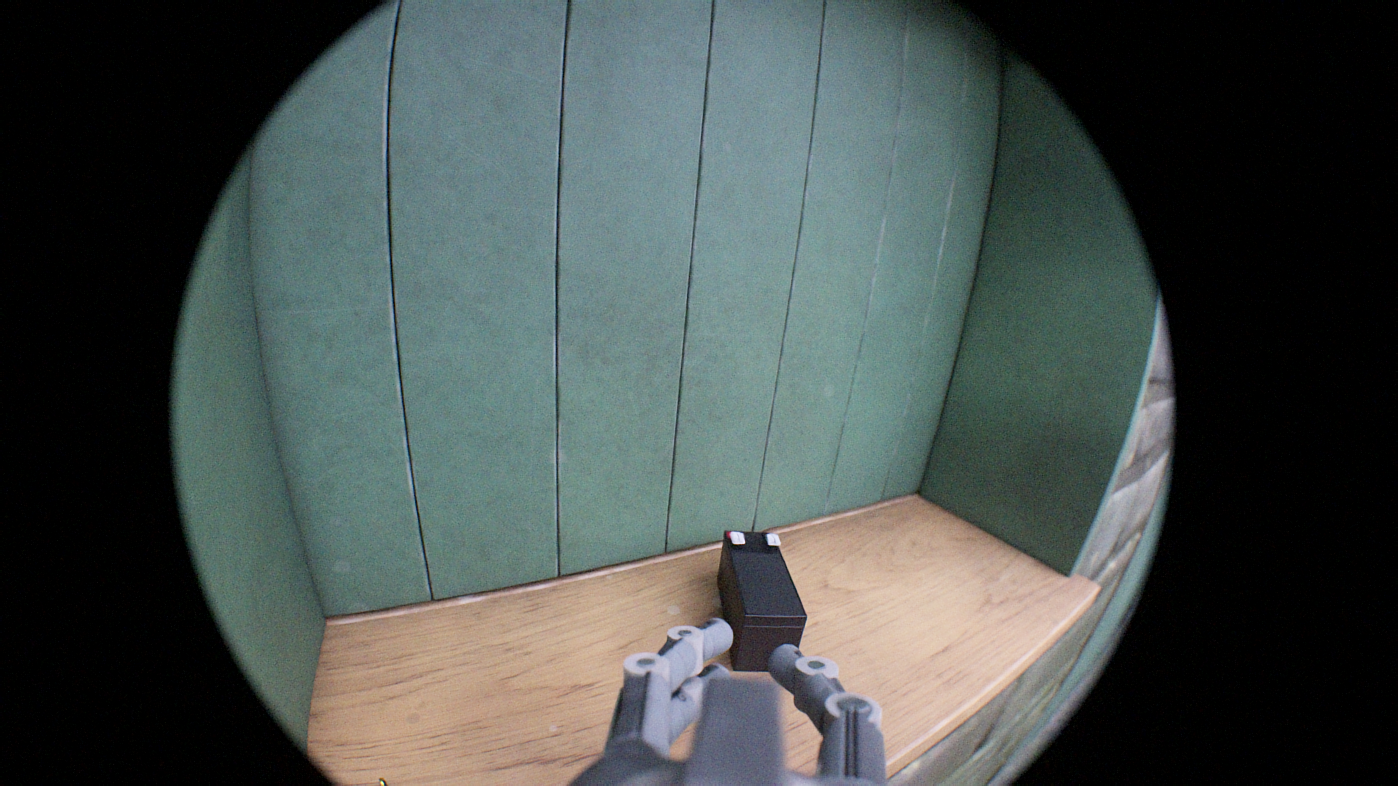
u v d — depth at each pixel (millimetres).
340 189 216
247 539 186
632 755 83
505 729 235
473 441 295
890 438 500
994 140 426
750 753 57
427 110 222
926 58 354
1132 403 341
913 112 367
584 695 263
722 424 385
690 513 402
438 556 310
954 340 497
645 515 380
